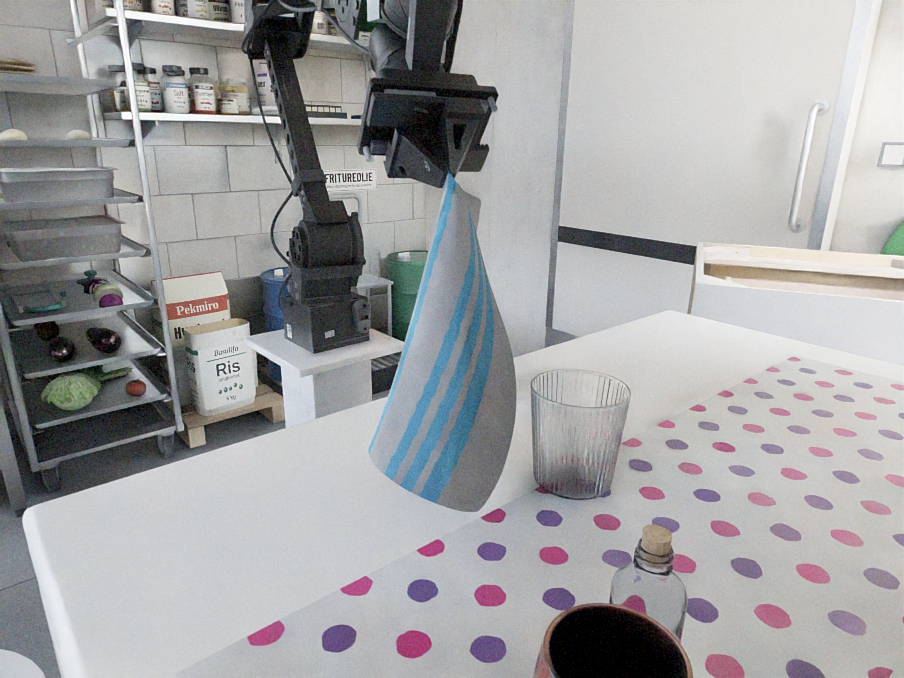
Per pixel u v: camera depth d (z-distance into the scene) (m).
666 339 0.945
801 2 1.787
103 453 2.289
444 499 0.476
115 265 2.463
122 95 2.270
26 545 1.777
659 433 0.642
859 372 0.818
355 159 3.107
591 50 2.353
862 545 0.469
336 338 0.873
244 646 0.369
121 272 2.537
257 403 2.494
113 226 1.941
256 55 0.940
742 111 1.973
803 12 1.789
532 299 2.974
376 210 3.266
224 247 2.788
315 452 0.597
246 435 2.439
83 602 0.403
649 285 2.361
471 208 0.533
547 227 2.812
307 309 0.839
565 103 2.490
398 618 0.392
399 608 0.401
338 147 3.029
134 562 0.441
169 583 0.421
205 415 2.373
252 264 2.895
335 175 3.052
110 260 2.499
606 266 2.496
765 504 0.519
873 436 0.639
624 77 2.269
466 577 0.430
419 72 0.478
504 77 2.833
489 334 0.484
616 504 0.517
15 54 2.140
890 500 0.528
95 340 2.040
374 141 0.496
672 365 0.837
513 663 0.359
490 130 2.967
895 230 1.755
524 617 0.393
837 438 0.636
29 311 1.887
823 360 0.864
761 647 0.374
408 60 0.485
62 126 2.280
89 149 2.354
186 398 2.456
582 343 0.921
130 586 0.418
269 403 2.505
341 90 2.967
